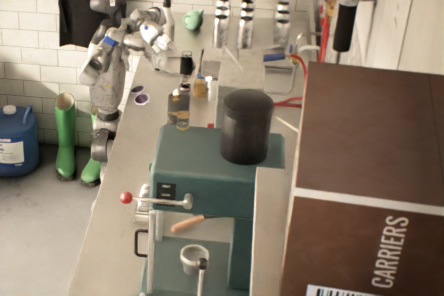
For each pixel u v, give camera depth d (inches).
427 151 37.51
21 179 178.21
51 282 151.79
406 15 70.08
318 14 155.69
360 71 43.70
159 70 141.83
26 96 183.36
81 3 166.09
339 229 36.00
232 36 152.88
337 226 35.94
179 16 160.16
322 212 35.73
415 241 35.40
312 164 36.76
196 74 133.96
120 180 116.27
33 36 174.77
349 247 36.40
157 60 145.46
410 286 36.76
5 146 174.27
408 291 36.93
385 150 37.61
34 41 175.39
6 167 177.32
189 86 136.72
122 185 115.30
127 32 139.40
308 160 37.02
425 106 40.73
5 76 181.43
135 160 120.28
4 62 179.51
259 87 103.56
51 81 180.12
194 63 143.82
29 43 175.86
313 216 35.96
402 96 41.54
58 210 169.25
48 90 181.52
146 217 107.74
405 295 37.09
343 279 37.44
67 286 150.89
